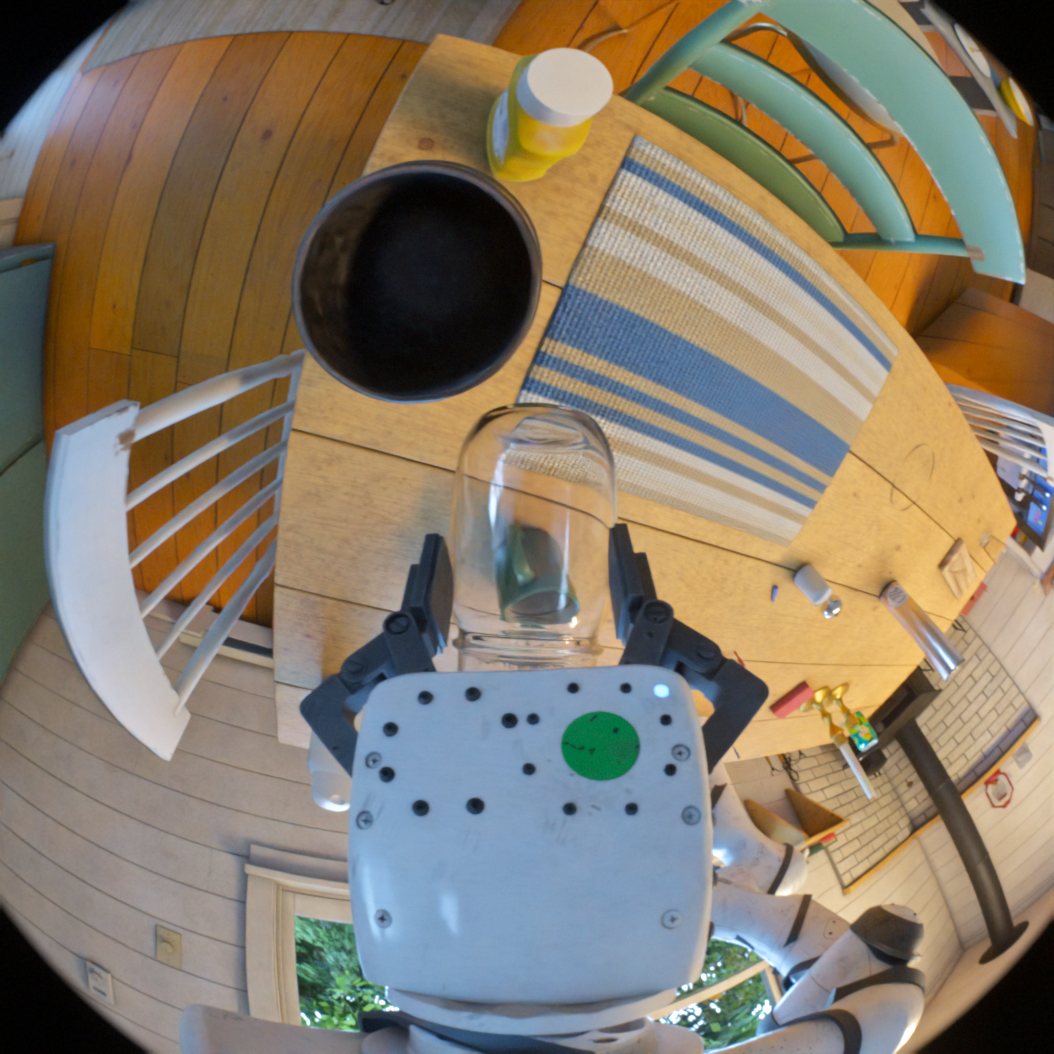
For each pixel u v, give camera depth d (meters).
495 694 0.122
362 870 0.083
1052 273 0.765
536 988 0.057
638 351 0.359
